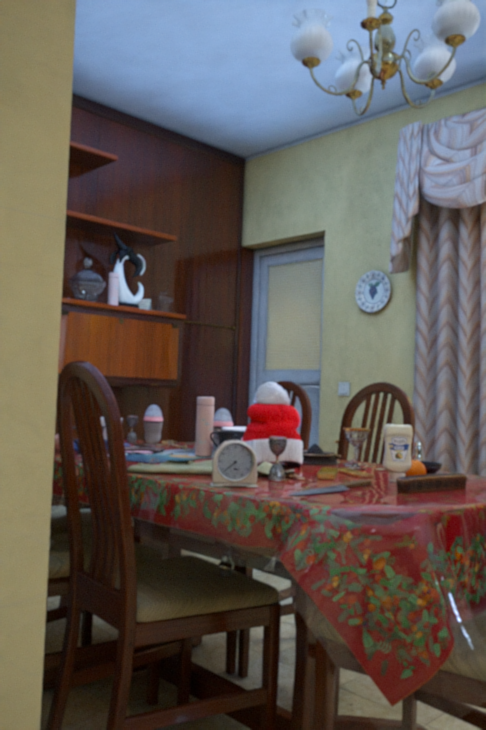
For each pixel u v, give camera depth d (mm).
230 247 4777
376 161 4026
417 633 1198
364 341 4011
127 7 3019
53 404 159
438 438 3499
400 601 1204
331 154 4286
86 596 1692
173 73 3626
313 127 4279
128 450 2199
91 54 3454
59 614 2263
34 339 156
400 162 3624
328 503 1309
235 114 4125
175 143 4432
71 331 3520
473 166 3256
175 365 3999
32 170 156
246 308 4865
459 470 3404
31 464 155
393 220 3620
